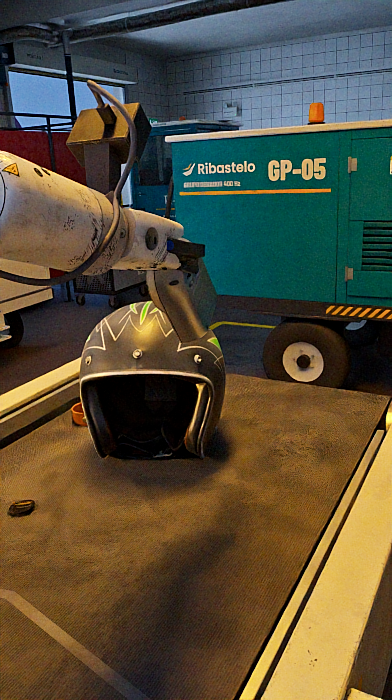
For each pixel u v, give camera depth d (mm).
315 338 3294
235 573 694
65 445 1042
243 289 3383
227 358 4349
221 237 3348
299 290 3216
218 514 814
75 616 639
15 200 381
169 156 11666
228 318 5460
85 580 695
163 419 1072
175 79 11094
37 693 544
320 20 8545
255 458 963
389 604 706
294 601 591
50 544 766
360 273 3007
